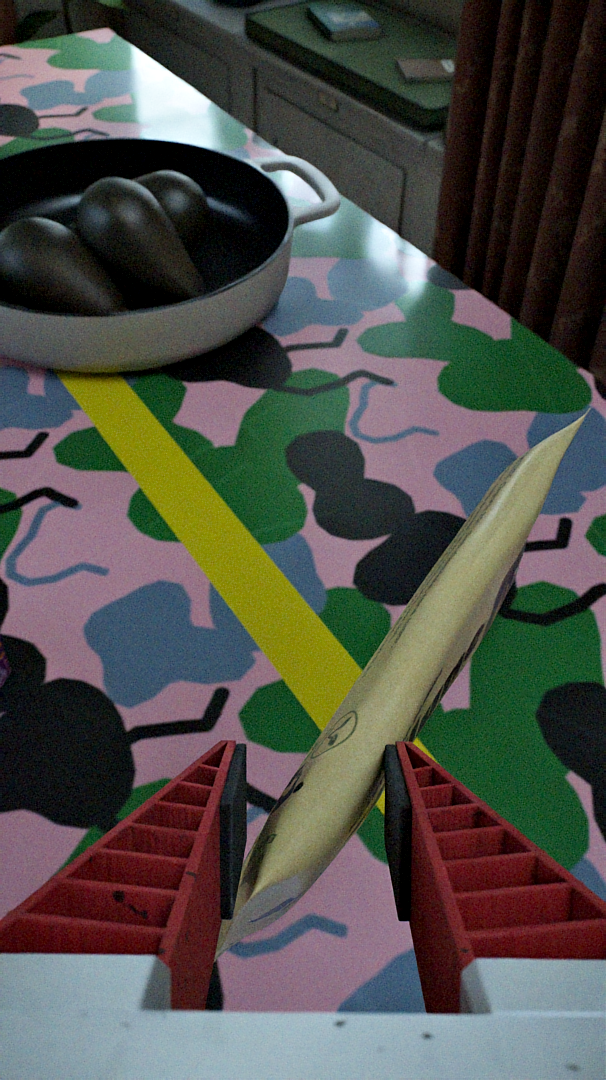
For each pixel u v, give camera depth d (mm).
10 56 1115
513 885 127
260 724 482
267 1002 389
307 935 408
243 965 399
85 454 624
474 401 673
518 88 1113
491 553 212
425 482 612
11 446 627
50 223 700
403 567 560
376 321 741
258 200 797
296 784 178
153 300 746
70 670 502
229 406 662
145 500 594
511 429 652
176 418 652
